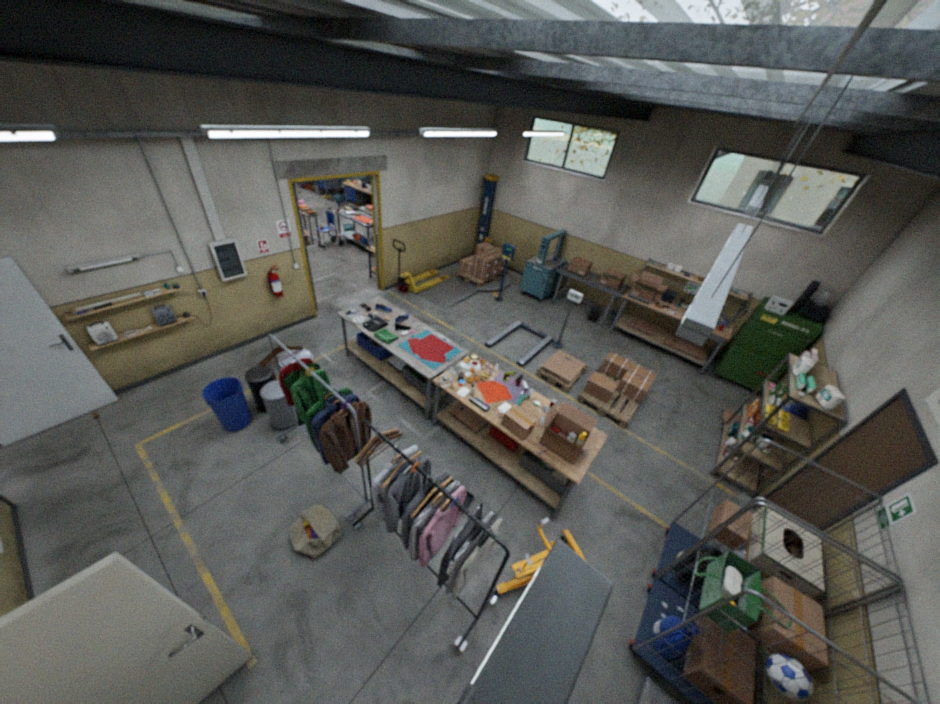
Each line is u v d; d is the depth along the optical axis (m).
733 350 5.898
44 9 1.064
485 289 7.886
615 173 6.535
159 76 3.462
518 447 4.278
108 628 1.544
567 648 0.331
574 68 1.928
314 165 5.070
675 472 4.498
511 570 3.352
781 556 2.563
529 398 4.066
